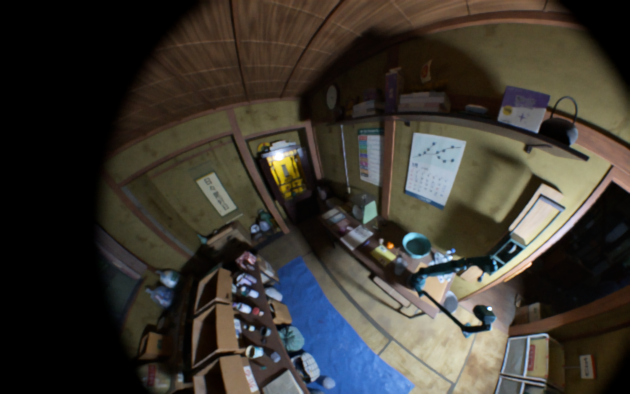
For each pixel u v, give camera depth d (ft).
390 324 3.684
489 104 1.097
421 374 2.272
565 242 2.998
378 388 2.001
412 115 1.528
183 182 2.183
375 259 3.390
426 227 3.600
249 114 2.769
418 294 2.362
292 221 7.807
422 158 2.591
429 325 3.554
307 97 3.981
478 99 1.161
